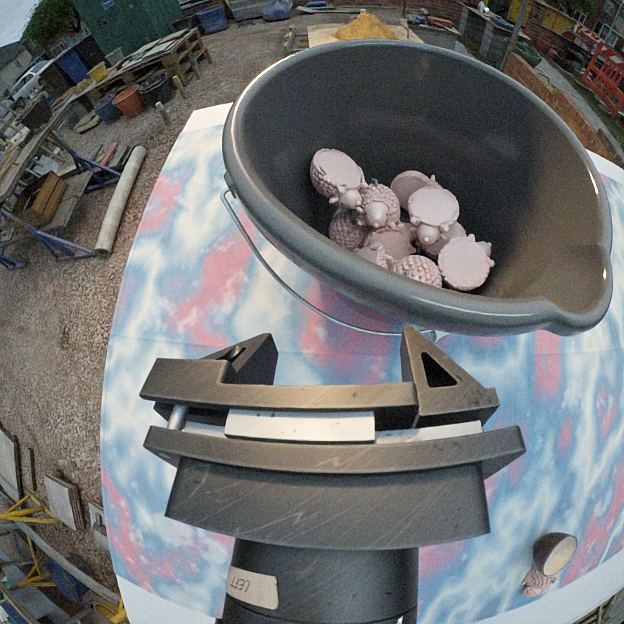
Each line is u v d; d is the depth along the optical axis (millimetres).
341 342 356
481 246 280
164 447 61
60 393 1167
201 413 80
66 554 817
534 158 201
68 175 1571
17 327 1378
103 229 1320
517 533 233
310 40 893
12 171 719
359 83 251
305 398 69
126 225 1436
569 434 267
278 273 394
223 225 431
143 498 312
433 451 52
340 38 864
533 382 304
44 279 1450
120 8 1578
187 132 534
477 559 233
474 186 313
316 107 259
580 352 301
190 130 535
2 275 1611
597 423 258
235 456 58
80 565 754
